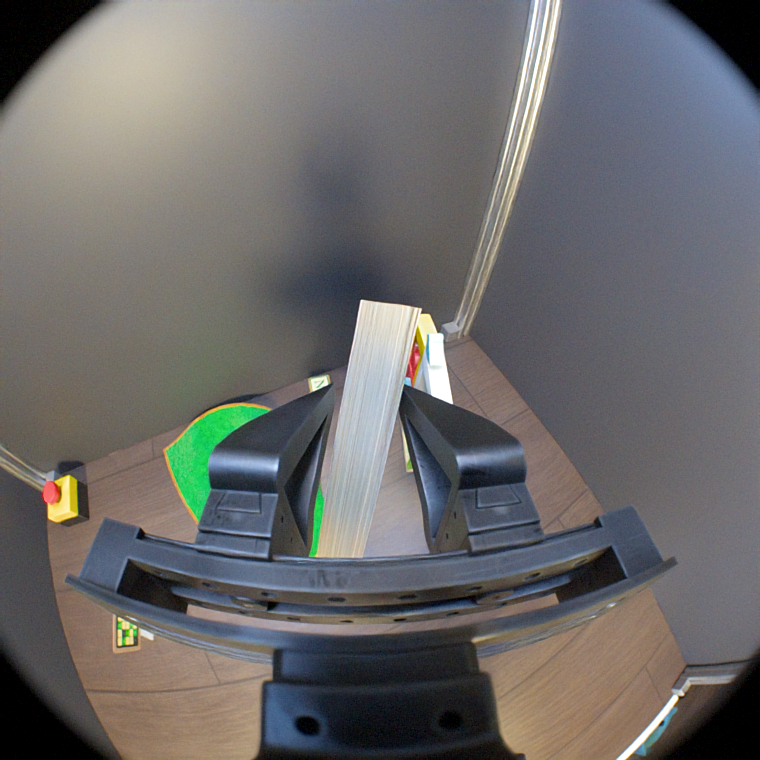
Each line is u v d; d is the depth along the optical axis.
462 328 0.598
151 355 0.330
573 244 0.336
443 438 0.082
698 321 0.212
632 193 0.228
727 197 0.124
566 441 0.466
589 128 0.228
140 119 0.138
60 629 0.174
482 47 0.199
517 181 0.360
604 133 0.216
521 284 0.452
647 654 0.235
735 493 0.182
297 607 0.066
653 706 0.154
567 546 0.058
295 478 0.107
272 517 0.064
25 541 0.207
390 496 0.423
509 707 0.228
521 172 0.348
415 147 0.295
